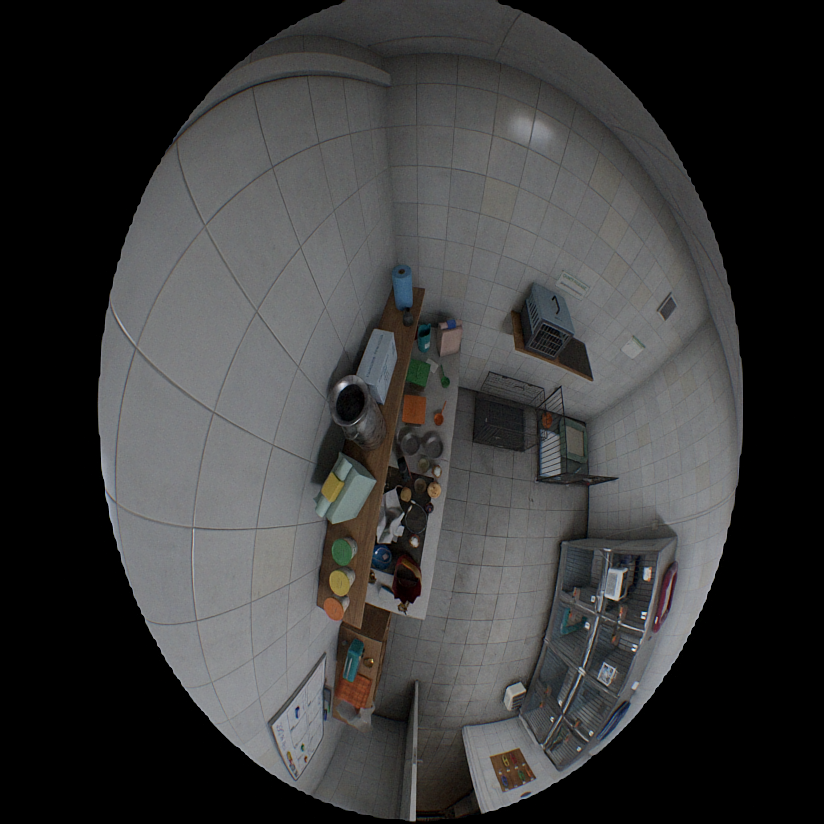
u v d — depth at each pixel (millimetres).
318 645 532
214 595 126
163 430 81
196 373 149
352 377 607
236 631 145
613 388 1451
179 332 100
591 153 246
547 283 993
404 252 1133
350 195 467
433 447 1288
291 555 445
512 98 245
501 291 1196
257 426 322
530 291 1102
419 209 866
